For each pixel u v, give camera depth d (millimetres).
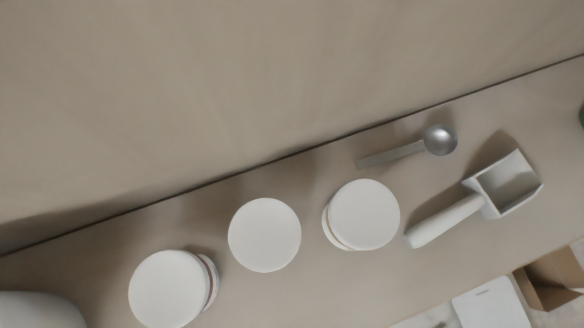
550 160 424
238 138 302
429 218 377
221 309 357
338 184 402
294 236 309
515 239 393
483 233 393
